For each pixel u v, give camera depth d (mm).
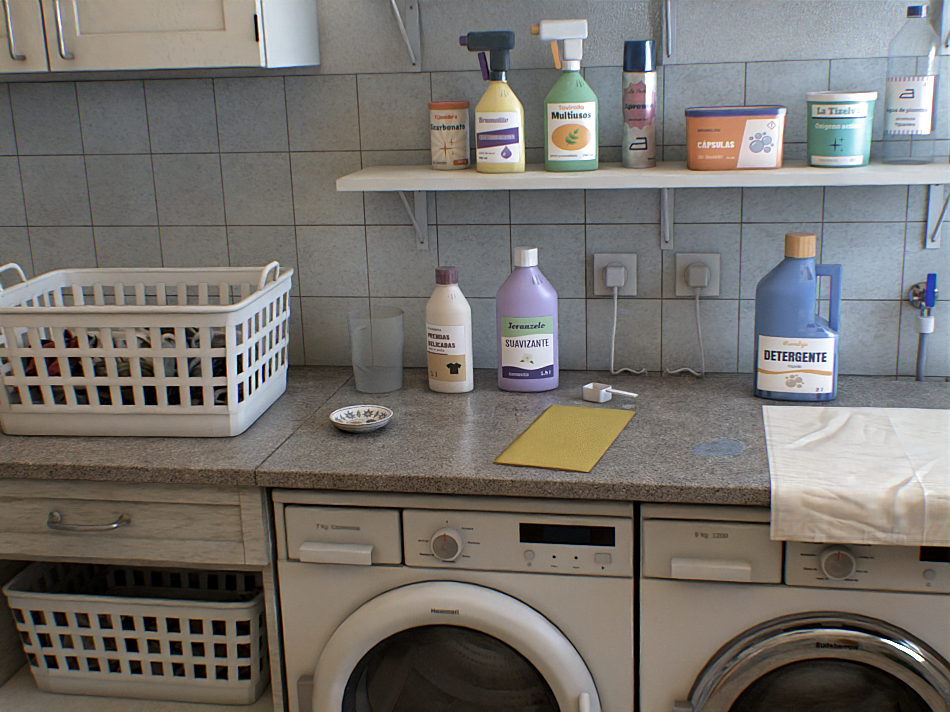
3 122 2496
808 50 2179
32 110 2477
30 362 2193
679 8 2201
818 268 2116
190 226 2481
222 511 1964
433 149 2249
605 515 1864
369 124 2355
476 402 2216
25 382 2070
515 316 2230
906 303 2257
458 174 2163
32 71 2116
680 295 2322
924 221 2213
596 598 1897
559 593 1907
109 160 2475
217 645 2383
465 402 2218
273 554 1991
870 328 2282
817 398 2146
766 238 2273
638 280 2339
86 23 2081
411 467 1885
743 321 2322
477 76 2292
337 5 2314
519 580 1914
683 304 2335
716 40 2204
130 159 2466
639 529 2043
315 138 2383
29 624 2187
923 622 1809
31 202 2532
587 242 2337
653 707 1929
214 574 2513
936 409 2084
